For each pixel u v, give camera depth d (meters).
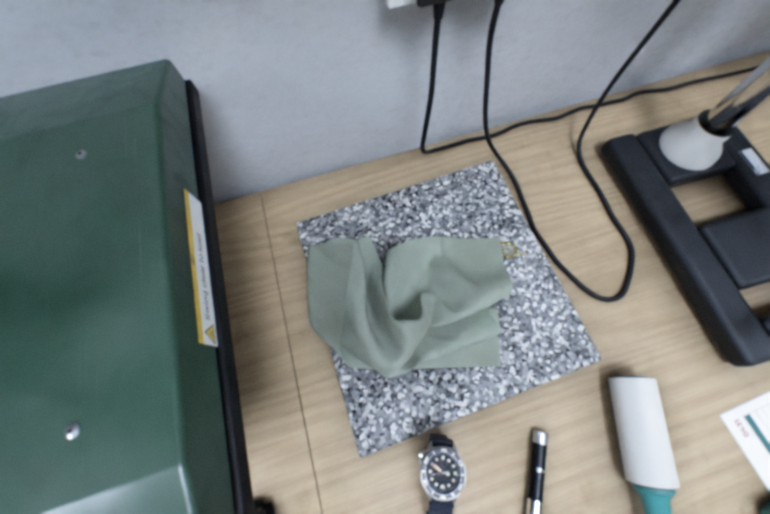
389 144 0.526
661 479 0.333
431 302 0.409
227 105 0.379
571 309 0.420
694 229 0.439
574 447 0.383
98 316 0.182
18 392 0.169
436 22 0.312
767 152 0.522
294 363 0.422
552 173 0.515
